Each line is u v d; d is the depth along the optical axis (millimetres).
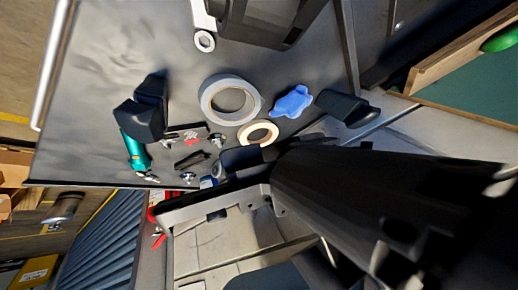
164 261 696
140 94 135
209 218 391
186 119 284
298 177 58
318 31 224
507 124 232
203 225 632
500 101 244
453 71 296
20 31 596
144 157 310
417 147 301
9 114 814
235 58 219
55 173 295
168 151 345
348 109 282
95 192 1663
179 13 162
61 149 255
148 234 738
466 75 282
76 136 244
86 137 251
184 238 682
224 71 230
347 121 288
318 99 343
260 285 246
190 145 351
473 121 267
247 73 245
